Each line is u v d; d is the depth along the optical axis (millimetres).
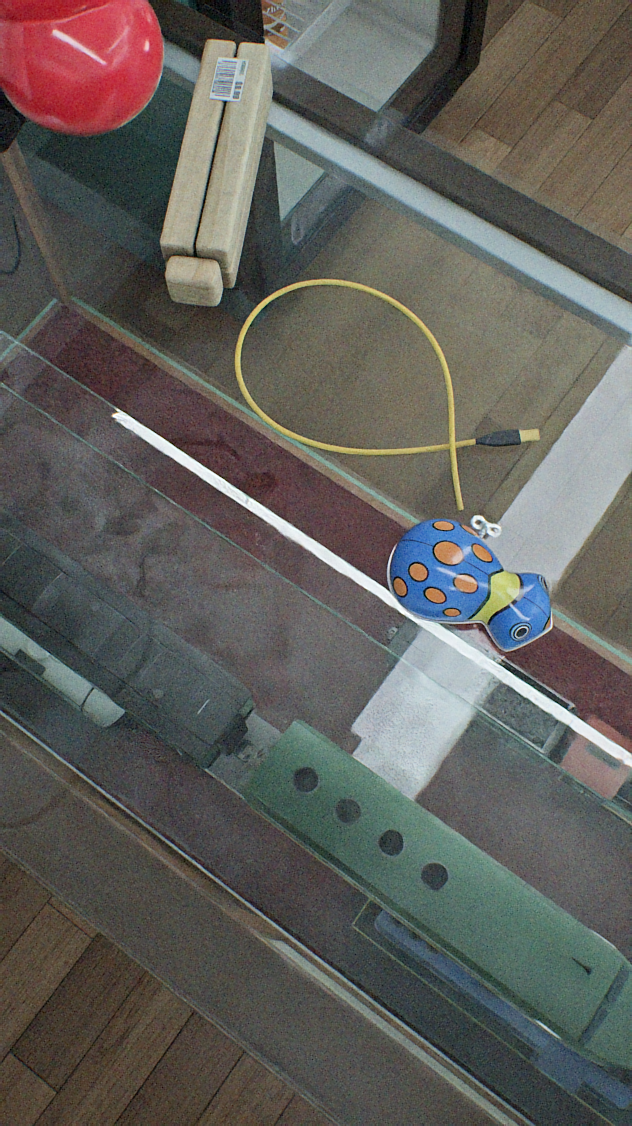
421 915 723
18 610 812
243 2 1159
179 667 787
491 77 1987
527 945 712
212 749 804
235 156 706
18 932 1486
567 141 1933
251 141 715
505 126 1947
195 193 696
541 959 709
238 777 958
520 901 723
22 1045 1436
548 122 1948
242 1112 1404
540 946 712
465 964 721
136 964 1469
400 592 629
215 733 777
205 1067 1423
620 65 1991
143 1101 1410
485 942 714
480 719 1214
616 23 2025
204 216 691
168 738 779
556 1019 700
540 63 1996
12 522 838
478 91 1976
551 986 704
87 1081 1420
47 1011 1450
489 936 715
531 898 726
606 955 713
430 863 728
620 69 1987
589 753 1158
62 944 1479
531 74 1987
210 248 683
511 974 708
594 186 1898
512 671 1201
